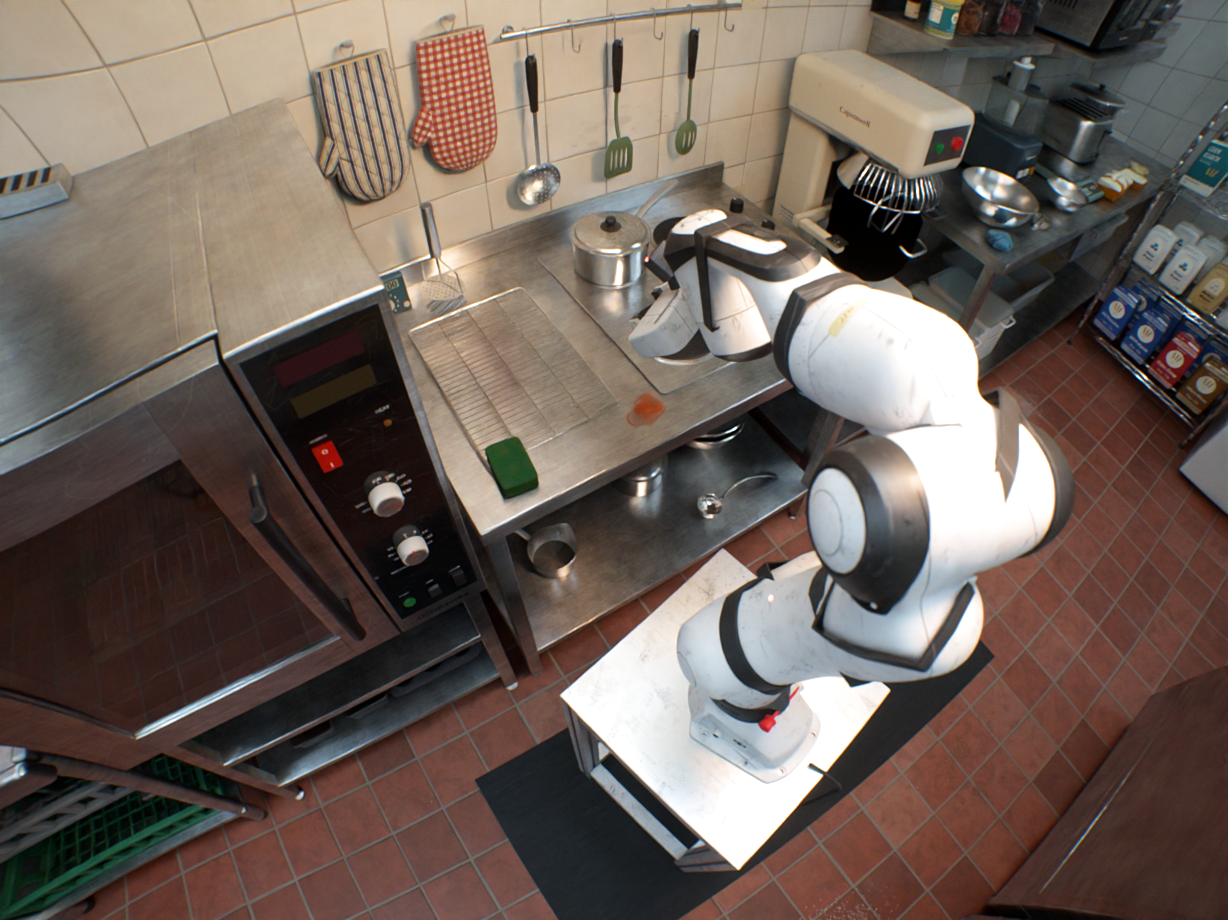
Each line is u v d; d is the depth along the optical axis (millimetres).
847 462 384
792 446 2030
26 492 460
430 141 1130
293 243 619
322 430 647
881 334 427
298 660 923
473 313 1298
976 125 1759
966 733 1635
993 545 375
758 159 1718
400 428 714
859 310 457
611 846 1467
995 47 1417
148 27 727
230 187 709
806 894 1385
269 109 871
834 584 515
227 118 865
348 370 614
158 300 569
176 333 536
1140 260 2203
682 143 1440
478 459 1093
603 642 1819
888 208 1400
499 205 1375
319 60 919
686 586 1091
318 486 699
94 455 486
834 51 1402
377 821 1475
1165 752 1202
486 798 1533
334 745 1441
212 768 1116
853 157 1439
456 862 1426
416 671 1312
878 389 427
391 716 1499
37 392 489
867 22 1512
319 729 1460
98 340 533
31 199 702
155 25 730
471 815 1506
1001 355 2322
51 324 552
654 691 978
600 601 1684
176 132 854
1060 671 1733
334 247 612
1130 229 2427
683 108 1446
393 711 1508
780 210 1748
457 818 1499
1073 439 2330
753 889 1400
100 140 787
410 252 1331
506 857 1443
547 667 1768
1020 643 1800
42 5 661
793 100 1463
